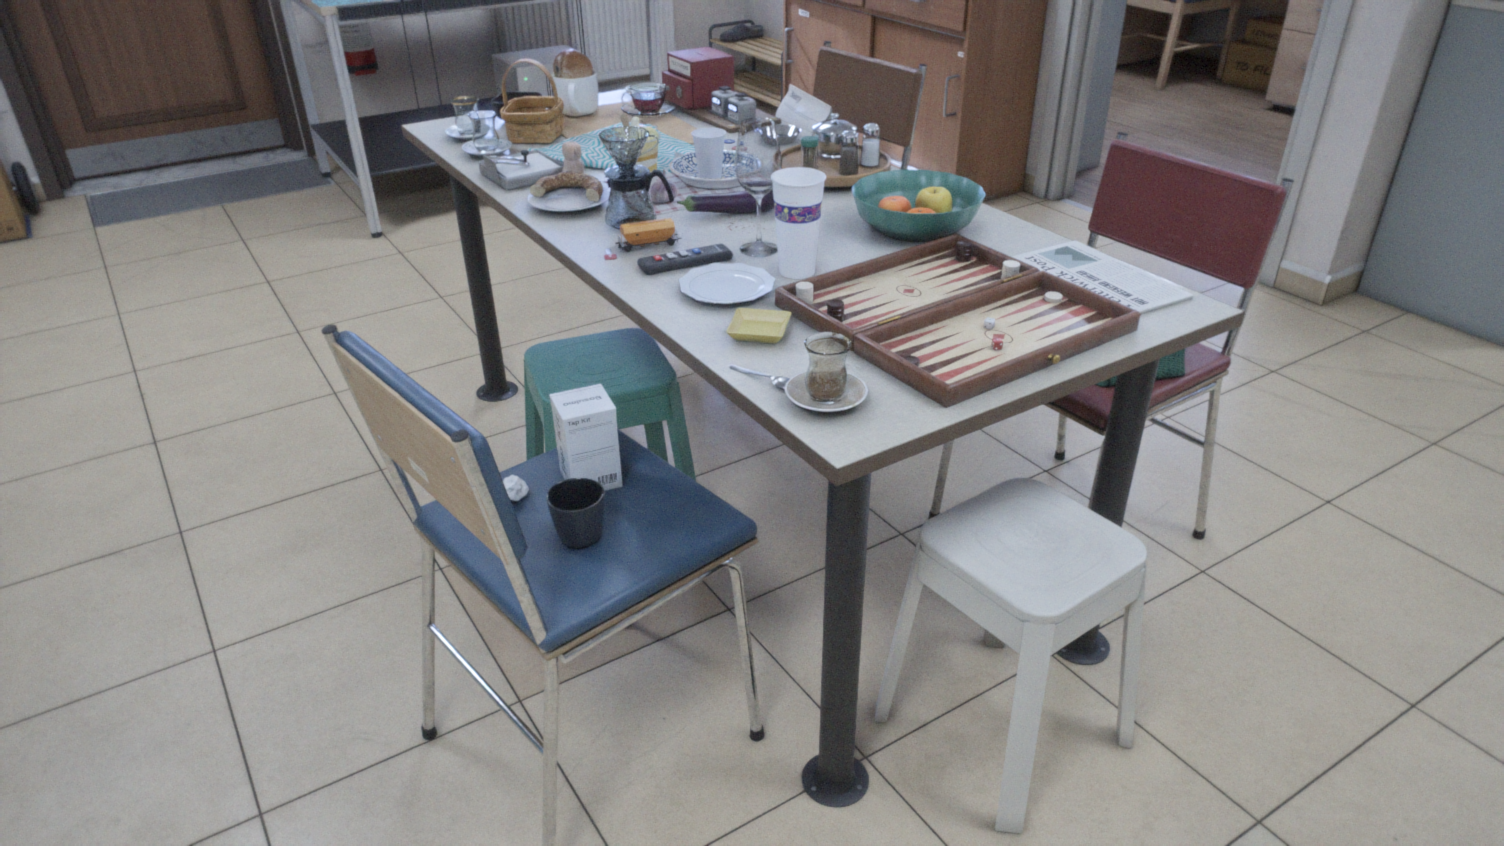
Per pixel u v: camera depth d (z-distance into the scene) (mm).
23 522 2425
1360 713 1901
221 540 2362
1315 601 2158
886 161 2207
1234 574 2233
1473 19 2918
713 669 2008
